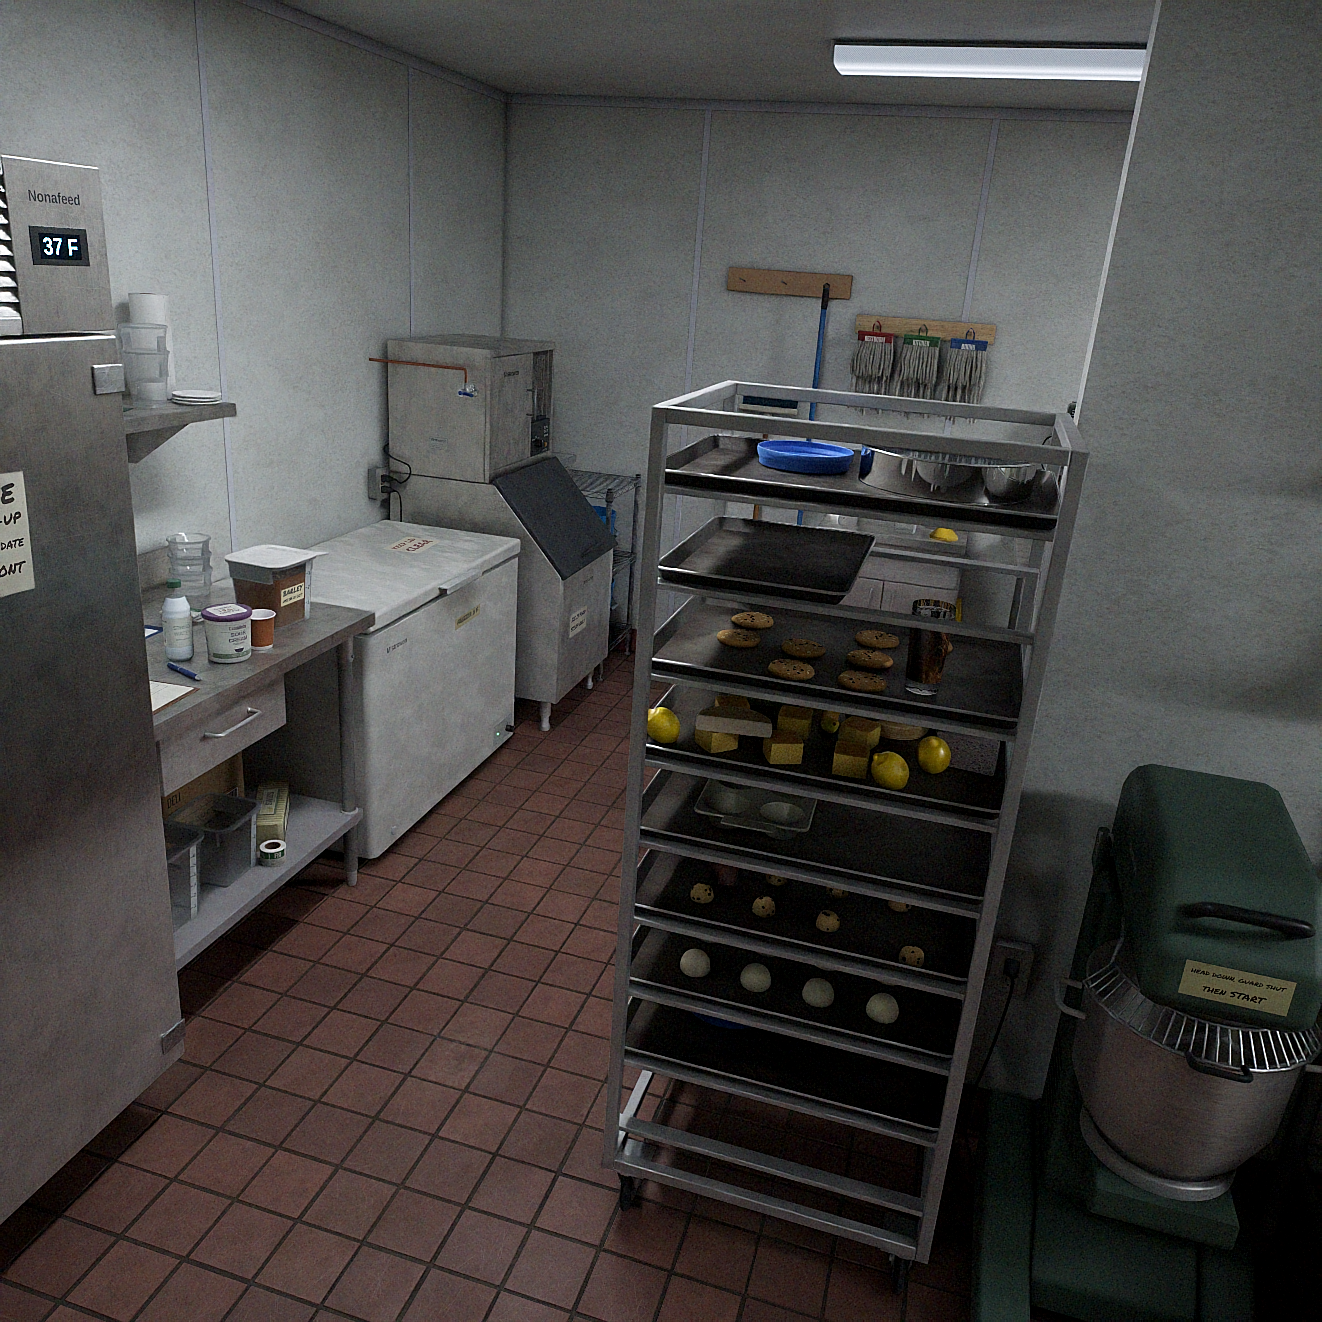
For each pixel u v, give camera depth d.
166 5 3.006
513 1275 2.169
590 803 4.066
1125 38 3.112
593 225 5.076
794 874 1.936
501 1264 2.191
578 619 4.662
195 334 3.313
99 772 2.084
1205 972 1.651
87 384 1.908
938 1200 2.027
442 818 3.884
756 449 2.183
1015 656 2.084
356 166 3.974
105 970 2.188
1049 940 2.421
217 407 3.013
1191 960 1.652
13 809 1.901
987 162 4.524
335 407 4.088
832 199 4.742
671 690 2.213
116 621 2.063
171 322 3.210
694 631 2.129
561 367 5.330
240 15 3.286
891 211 4.688
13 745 1.879
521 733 4.618
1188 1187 1.831
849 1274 2.224
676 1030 2.267
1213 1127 1.736
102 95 2.848
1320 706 2.110
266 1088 2.599
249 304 3.529
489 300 5.175
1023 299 4.643
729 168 4.826
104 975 2.188
